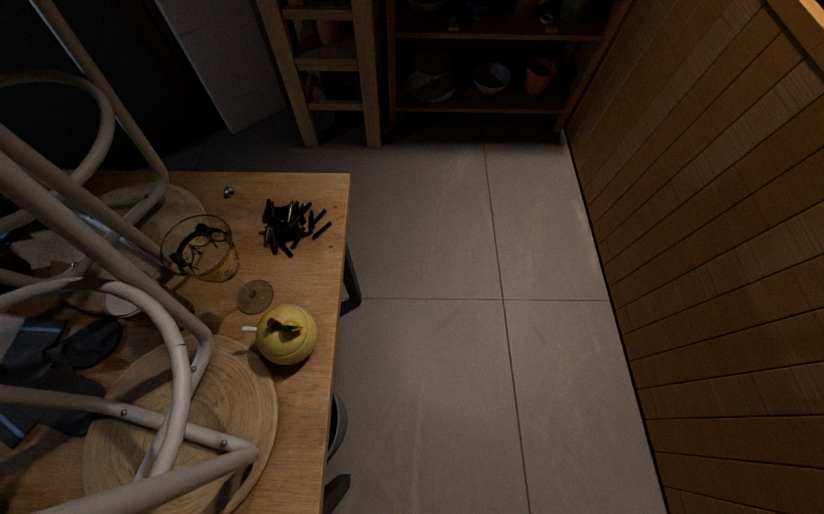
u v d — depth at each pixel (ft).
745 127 2.830
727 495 2.953
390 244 4.988
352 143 5.823
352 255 4.903
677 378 3.497
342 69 4.526
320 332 2.038
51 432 1.794
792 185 2.486
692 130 3.346
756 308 2.728
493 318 4.525
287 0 5.159
